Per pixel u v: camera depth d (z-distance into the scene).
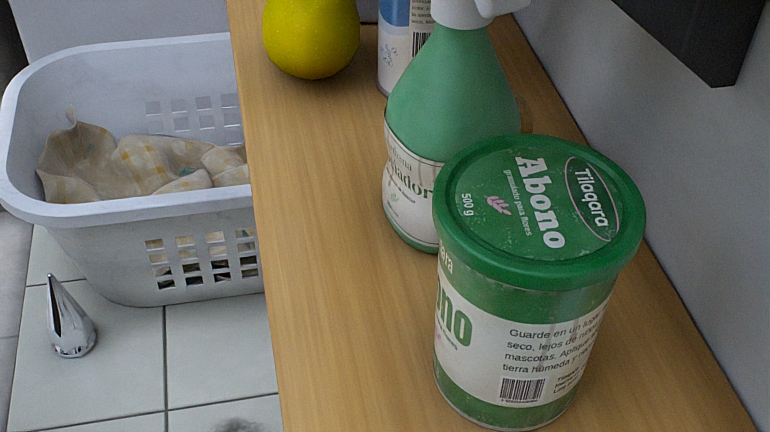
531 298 0.335
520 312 0.342
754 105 0.388
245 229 1.103
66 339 0.991
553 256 0.328
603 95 0.545
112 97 1.126
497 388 0.383
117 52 1.094
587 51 0.560
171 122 1.163
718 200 0.427
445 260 0.359
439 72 0.425
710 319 0.450
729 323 0.432
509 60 0.640
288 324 0.453
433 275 0.481
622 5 0.353
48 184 0.999
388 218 0.504
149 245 1.074
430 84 0.429
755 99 0.387
